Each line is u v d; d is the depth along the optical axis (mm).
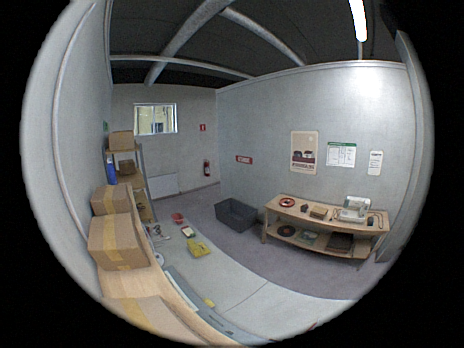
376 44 943
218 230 2286
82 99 420
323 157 1541
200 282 548
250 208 2554
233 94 2700
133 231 311
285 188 2009
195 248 816
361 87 1016
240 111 2607
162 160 3465
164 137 3491
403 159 543
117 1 591
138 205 1508
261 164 2347
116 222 325
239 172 2763
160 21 1393
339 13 851
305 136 1730
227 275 627
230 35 2090
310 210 1435
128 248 231
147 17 1197
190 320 81
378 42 841
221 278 598
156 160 3355
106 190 495
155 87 3225
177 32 1213
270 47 2483
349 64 1061
